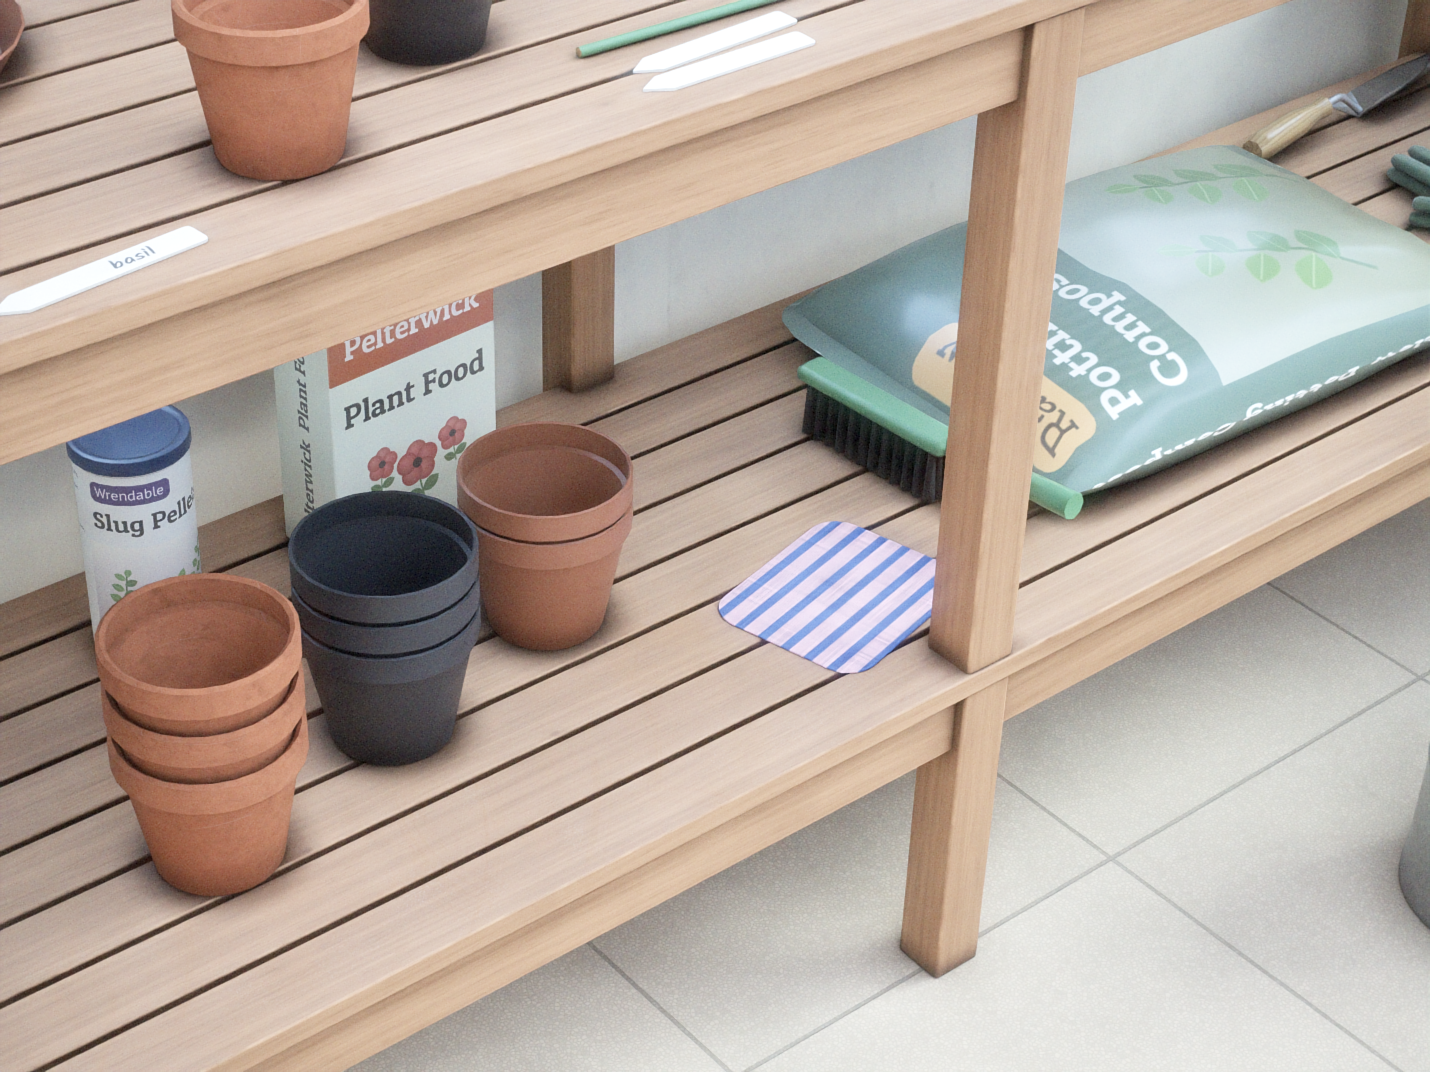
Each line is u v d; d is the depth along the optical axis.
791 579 2.012
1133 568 2.038
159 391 1.350
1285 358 2.172
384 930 1.693
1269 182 2.367
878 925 2.146
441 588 1.733
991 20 1.606
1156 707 2.385
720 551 2.041
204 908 1.709
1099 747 2.337
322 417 1.929
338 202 1.383
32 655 1.912
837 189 2.458
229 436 2.132
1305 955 2.132
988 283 1.758
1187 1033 2.057
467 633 1.778
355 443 1.948
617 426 2.180
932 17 1.593
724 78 1.516
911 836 2.053
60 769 1.811
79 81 1.489
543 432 1.946
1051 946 2.132
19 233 1.347
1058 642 1.975
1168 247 2.245
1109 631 2.037
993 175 1.718
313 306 1.389
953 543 1.885
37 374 1.298
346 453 1.946
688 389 2.229
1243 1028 2.064
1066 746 2.337
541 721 1.868
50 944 1.674
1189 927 2.154
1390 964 2.126
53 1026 1.617
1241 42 2.751
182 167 1.409
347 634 1.738
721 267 2.407
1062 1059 2.031
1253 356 2.157
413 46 1.509
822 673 1.921
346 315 1.406
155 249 1.334
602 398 2.214
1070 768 2.312
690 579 2.010
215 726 1.620
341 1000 1.643
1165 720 2.370
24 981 1.647
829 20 1.585
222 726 1.622
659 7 1.600
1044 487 2.005
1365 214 2.363
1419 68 2.751
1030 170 1.701
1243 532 2.082
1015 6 1.614
